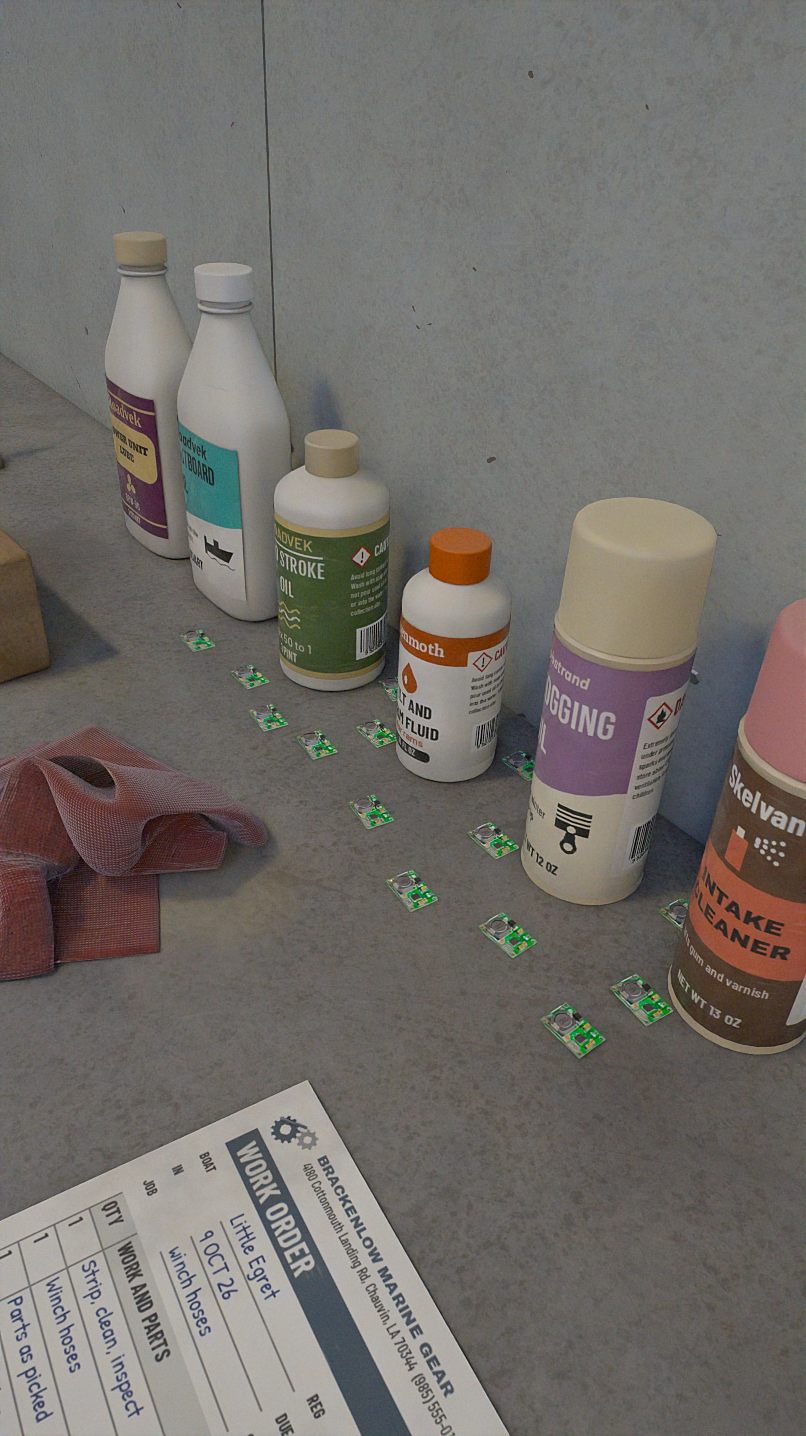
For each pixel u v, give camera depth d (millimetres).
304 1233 377
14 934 469
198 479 717
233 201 746
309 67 626
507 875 542
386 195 607
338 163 634
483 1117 422
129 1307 354
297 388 759
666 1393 339
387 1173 400
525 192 520
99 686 678
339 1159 402
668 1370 345
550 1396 337
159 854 521
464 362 600
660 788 498
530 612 626
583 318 517
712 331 459
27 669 681
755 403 453
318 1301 358
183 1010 462
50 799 511
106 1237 373
